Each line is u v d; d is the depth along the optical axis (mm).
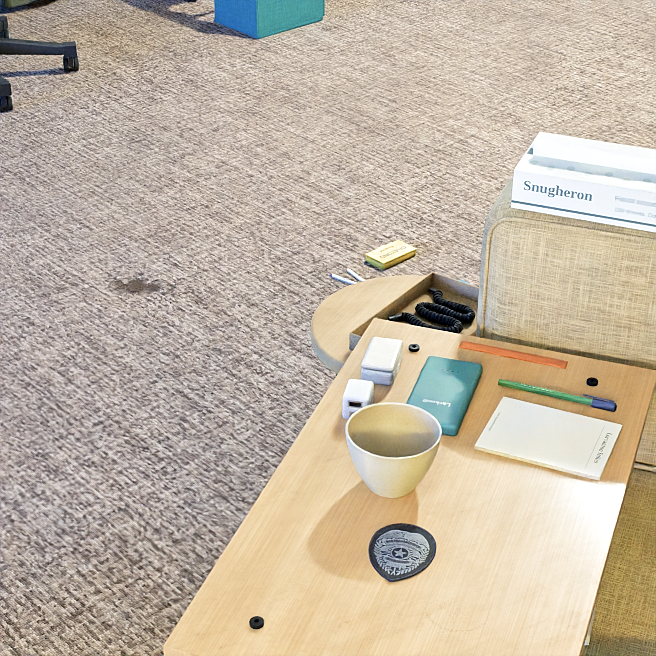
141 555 2319
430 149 3762
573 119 3946
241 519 2401
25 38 4519
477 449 1506
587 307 1664
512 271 1684
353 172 3633
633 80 4211
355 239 3306
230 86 4158
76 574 2278
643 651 1451
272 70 4275
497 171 3641
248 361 2839
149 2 4843
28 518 2402
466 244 3285
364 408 1451
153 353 2865
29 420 2656
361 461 1397
